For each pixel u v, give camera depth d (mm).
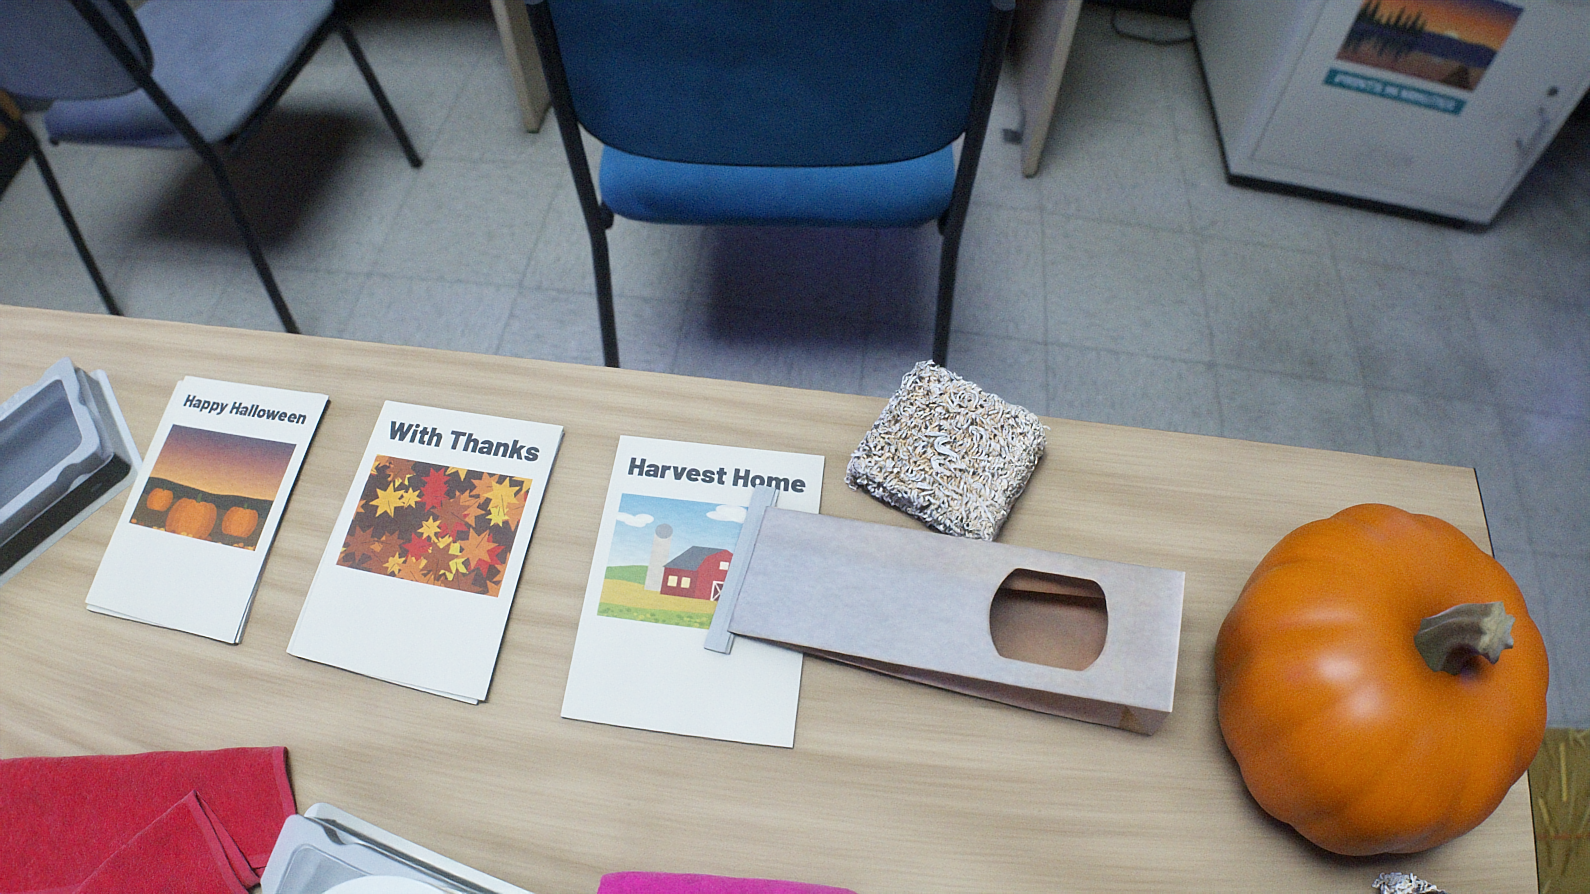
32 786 439
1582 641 1263
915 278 1625
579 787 474
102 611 509
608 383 606
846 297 1602
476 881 445
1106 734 490
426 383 605
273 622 516
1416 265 1677
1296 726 398
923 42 836
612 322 1230
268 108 1295
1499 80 1378
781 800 473
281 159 1796
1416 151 1560
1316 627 405
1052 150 1802
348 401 597
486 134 1817
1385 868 443
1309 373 1534
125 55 986
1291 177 1684
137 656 500
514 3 1579
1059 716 496
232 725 482
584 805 469
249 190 1751
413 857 449
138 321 633
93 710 480
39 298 1612
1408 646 394
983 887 449
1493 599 404
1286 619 417
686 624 519
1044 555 504
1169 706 448
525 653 512
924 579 507
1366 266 1670
